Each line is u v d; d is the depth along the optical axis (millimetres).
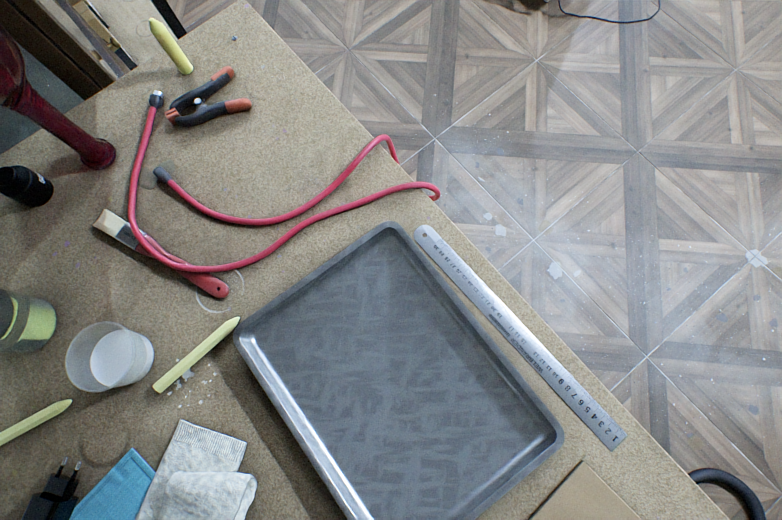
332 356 523
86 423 515
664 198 1470
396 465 492
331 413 507
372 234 535
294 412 502
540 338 523
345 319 534
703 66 1588
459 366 516
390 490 486
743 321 1364
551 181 1497
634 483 482
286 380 518
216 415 513
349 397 511
